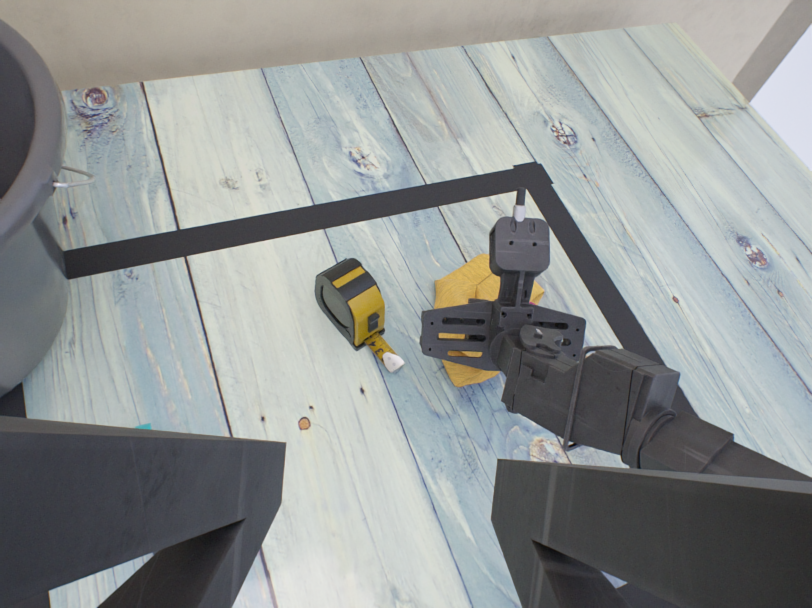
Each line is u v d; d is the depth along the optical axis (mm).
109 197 701
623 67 1002
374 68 898
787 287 800
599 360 406
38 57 465
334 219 737
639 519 55
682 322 741
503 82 930
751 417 685
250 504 80
